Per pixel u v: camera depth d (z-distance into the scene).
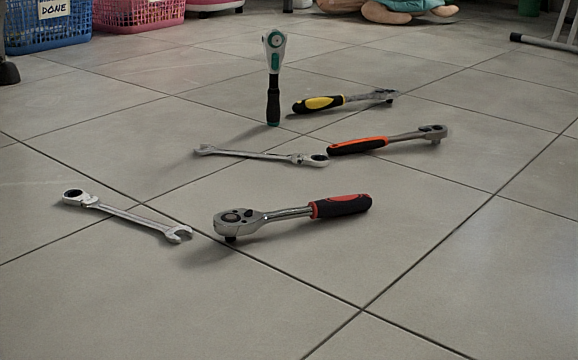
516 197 0.955
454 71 1.701
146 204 0.898
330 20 2.399
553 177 1.033
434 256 0.786
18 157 1.051
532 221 0.880
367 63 1.742
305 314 0.668
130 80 1.523
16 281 0.701
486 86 1.568
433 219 0.879
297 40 2.012
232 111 1.305
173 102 1.356
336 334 0.638
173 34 2.077
